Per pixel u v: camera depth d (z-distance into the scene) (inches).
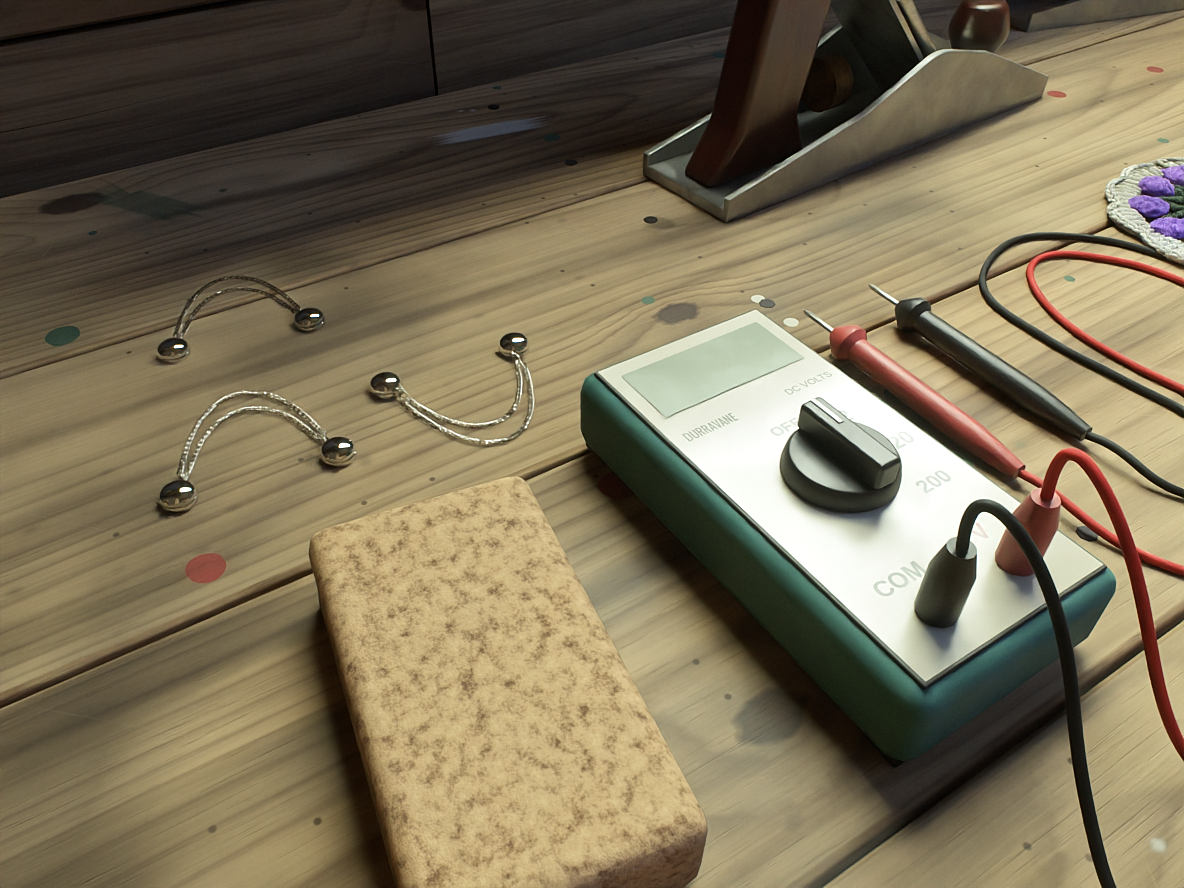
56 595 10.97
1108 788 9.27
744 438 11.08
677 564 11.36
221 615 10.78
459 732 8.41
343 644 9.17
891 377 13.43
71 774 9.33
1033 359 14.38
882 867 8.69
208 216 17.50
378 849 8.79
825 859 8.74
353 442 12.69
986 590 9.43
